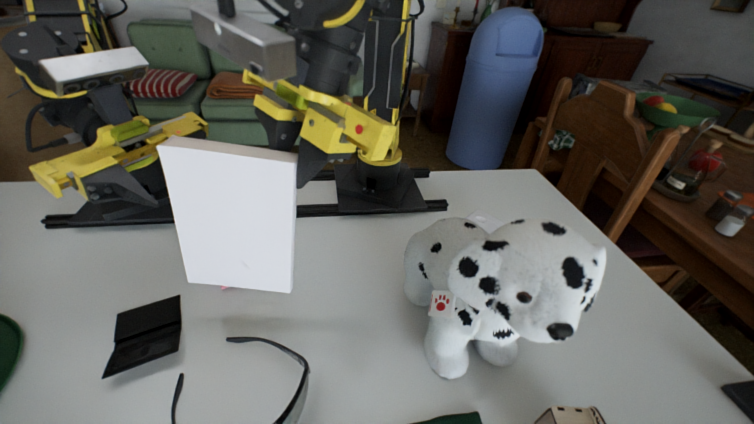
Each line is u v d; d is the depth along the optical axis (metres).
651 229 0.963
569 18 2.860
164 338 0.433
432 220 0.679
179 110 2.129
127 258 0.547
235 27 0.208
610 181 1.031
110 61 0.337
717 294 0.805
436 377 0.421
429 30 2.803
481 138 2.325
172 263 0.544
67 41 0.341
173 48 2.296
